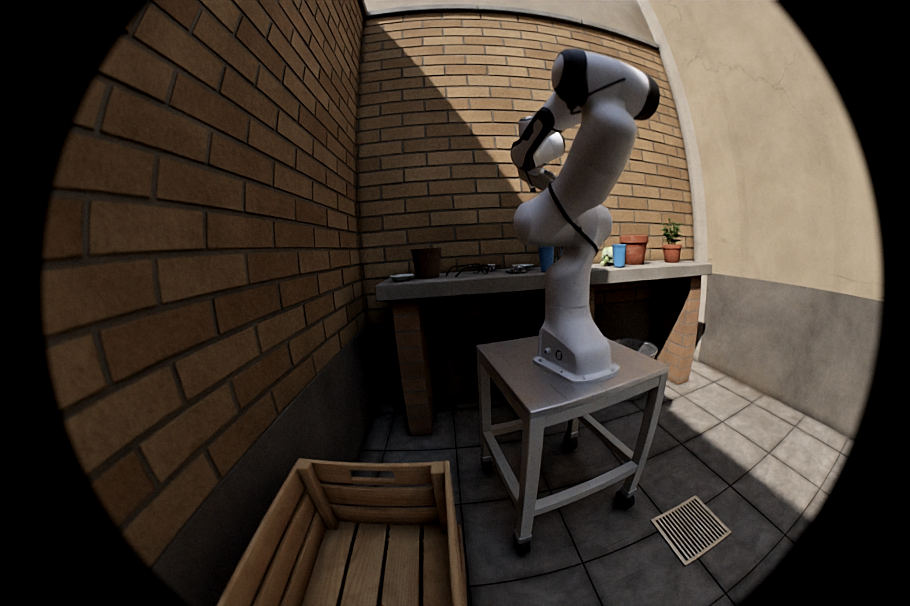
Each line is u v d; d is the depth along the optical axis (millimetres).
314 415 665
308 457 576
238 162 405
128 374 159
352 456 872
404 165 1244
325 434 706
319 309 803
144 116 159
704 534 358
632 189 1336
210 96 283
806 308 601
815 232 525
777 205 732
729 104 853
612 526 524
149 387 190
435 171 1258
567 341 563
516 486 569
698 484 544
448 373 1384
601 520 558
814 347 535
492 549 529
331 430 752
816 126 371
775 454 458
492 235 1314
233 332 401
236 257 422
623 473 536
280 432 487
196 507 193
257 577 168
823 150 378
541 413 445
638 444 557
